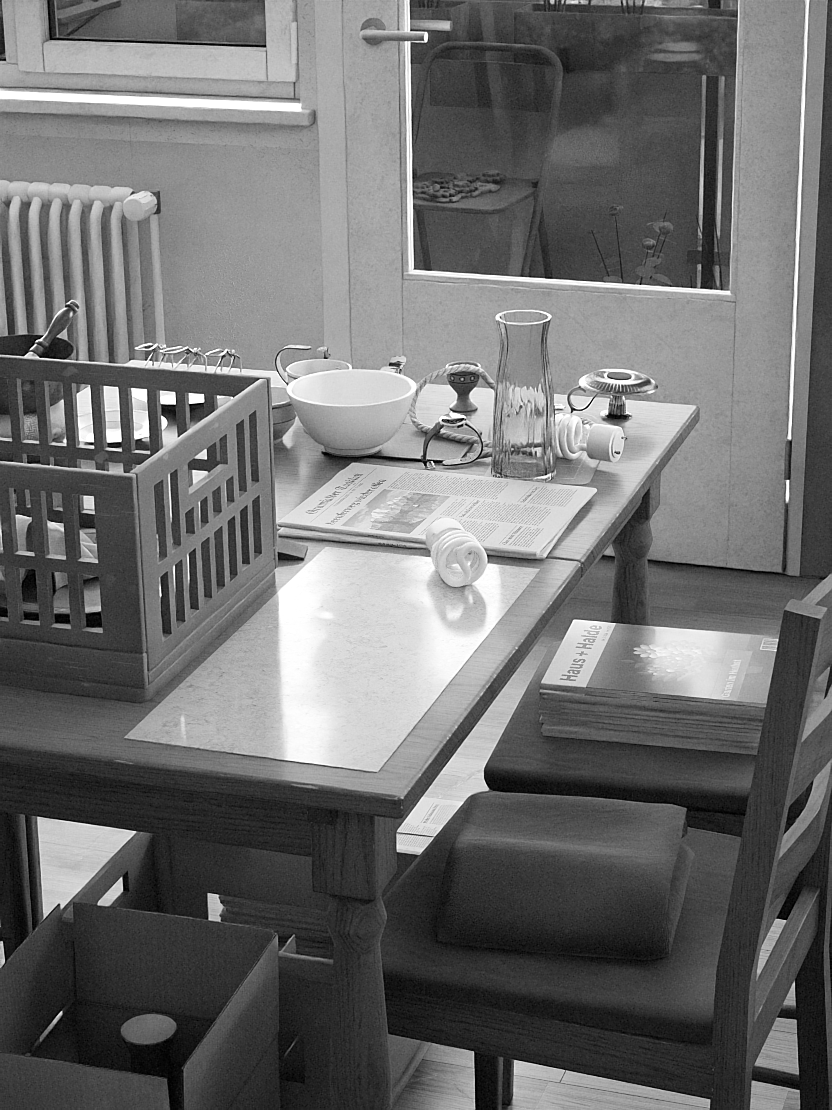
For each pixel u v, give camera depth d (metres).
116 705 2.315
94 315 4.946
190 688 2.349
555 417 2.988
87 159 4.885
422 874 2.576
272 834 2.252
